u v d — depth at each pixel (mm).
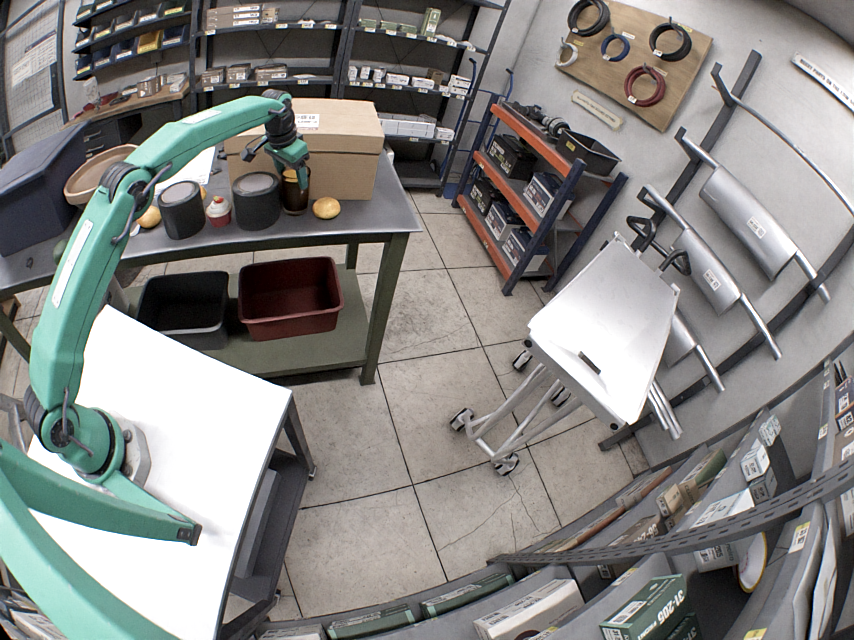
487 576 989
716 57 846
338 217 804
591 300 864
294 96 1950
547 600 580
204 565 337
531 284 2296
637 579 413
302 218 768
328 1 1438
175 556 322
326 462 1235
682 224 1245
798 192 713
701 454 1102
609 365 728
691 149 1043
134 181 266
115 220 255
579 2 1333
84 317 244
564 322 775
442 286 2040
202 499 408
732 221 969
